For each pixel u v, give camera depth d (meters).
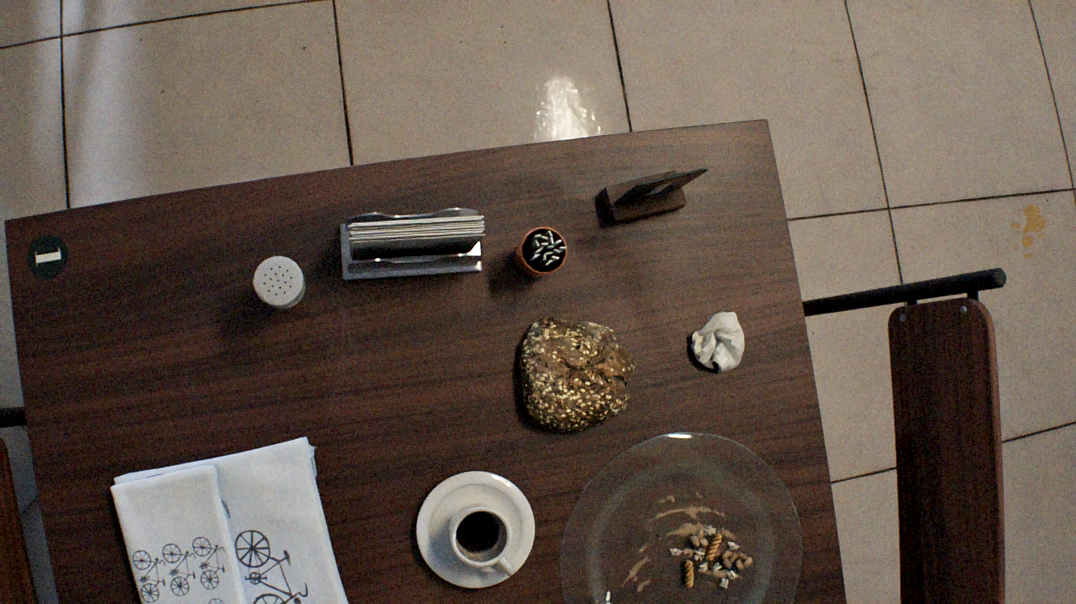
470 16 1.725
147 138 1.598
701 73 1.799
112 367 0.856
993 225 1.896
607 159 0.962
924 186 1.871
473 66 1.718
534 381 0.899
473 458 0.912
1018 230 1.908
